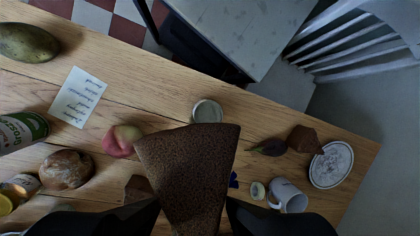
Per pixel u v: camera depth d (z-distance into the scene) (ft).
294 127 1.642
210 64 3.106
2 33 0.820
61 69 1.098
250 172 1.656
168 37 2.916
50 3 2.816
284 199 1.475
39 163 1.207
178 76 1.276
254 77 1.434
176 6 1.171
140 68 1.203
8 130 0.893
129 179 1.300
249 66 1.400
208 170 0.328
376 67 1.848
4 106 1.078
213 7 1.227
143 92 1.248
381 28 2.155
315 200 1.973
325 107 3.087
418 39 1.378
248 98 1.454
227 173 0.323
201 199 0.314
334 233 0.184
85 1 2.914
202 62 3.151
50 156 1.113
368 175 2.166
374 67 1.868
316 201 1.981
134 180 1.299
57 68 1.092
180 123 1.371
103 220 0.170
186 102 1.339
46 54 0.945
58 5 2.845
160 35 2.880
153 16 3.199
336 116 2.828
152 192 1.288
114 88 1.197
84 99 1.170
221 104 1.411
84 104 1.178
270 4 1.314
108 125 1.249
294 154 1.746
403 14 1.230
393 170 1.953
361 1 1.170
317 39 1.784
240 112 1.469
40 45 0.901
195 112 1.235
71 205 1.334
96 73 1.149
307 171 1.828
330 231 0.186
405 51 2.181
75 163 1.140
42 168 1.085
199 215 0.307
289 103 2.647
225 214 1.715
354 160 1.955
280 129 1.610
